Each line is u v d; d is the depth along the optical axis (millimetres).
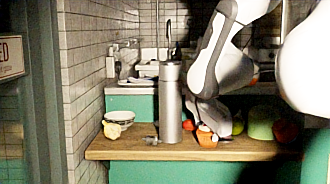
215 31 725
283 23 1297
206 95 793
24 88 807
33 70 811
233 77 802
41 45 859
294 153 982
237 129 1111
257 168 1336
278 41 2254
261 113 1082
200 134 1018
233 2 685
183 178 1360
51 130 900
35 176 848
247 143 1061
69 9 930
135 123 1301
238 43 2600
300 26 347
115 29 1619
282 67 348
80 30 1034
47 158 896
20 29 781
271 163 1311
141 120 1324
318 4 374
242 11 685
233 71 801
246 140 1089
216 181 1355
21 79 803
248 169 1339
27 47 781
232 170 1343
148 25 2609
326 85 314
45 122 883
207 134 1009
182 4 2567
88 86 1125
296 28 352
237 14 687
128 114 1266
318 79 314
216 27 721
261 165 1333
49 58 864
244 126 1243
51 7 849
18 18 777
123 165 1363
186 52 1285
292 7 1321
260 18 2376
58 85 897
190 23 2533
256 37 2349
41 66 858
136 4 2453
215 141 1026
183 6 2570
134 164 1360
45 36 854
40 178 850
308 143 1005
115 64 1414
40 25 850
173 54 2564
